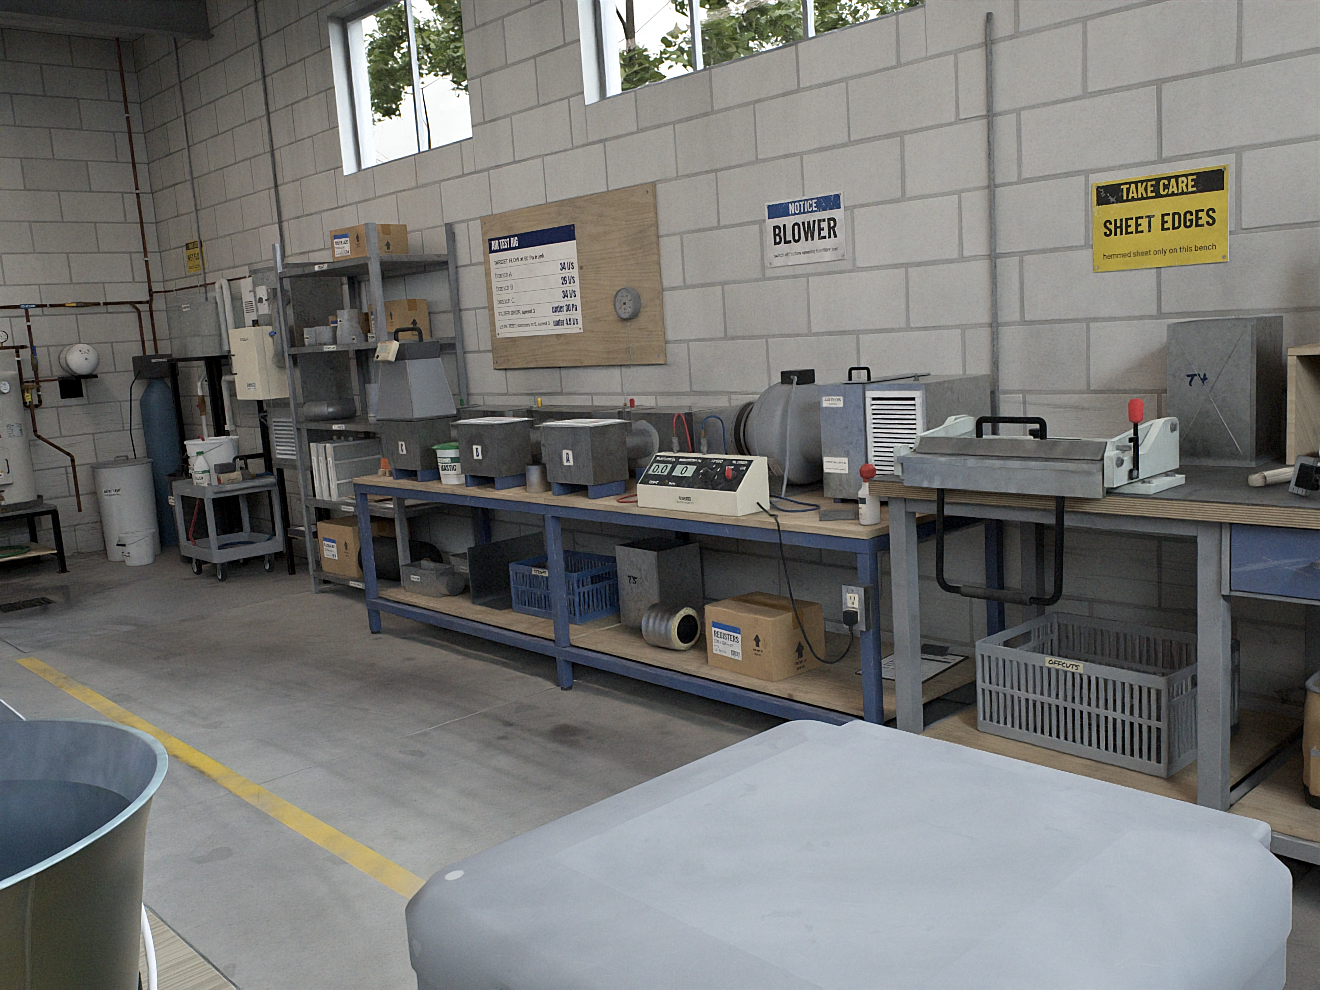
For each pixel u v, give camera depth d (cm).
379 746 370.2
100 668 487.7
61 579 696.8
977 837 83.8
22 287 749.6
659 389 455.1
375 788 335.4
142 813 61.9
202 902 272.7
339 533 586.6
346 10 588.3
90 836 56.3
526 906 79.8
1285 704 299.8
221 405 760.5
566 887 81.1
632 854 84.8
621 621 431.5
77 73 763.4
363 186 594.9
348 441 588.5
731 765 101.4
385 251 541.5
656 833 88.0
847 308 382.5
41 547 731.2
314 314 616.6
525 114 489.8
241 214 703.7
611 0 467.1
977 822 86.2
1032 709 285.2
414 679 441.0
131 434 769.2
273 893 274.8
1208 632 238.8
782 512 340.7
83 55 765.2
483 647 479.8
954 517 331.0
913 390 323.1
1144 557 321.3
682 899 77.7
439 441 474.8
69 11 644.3
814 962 69.1
